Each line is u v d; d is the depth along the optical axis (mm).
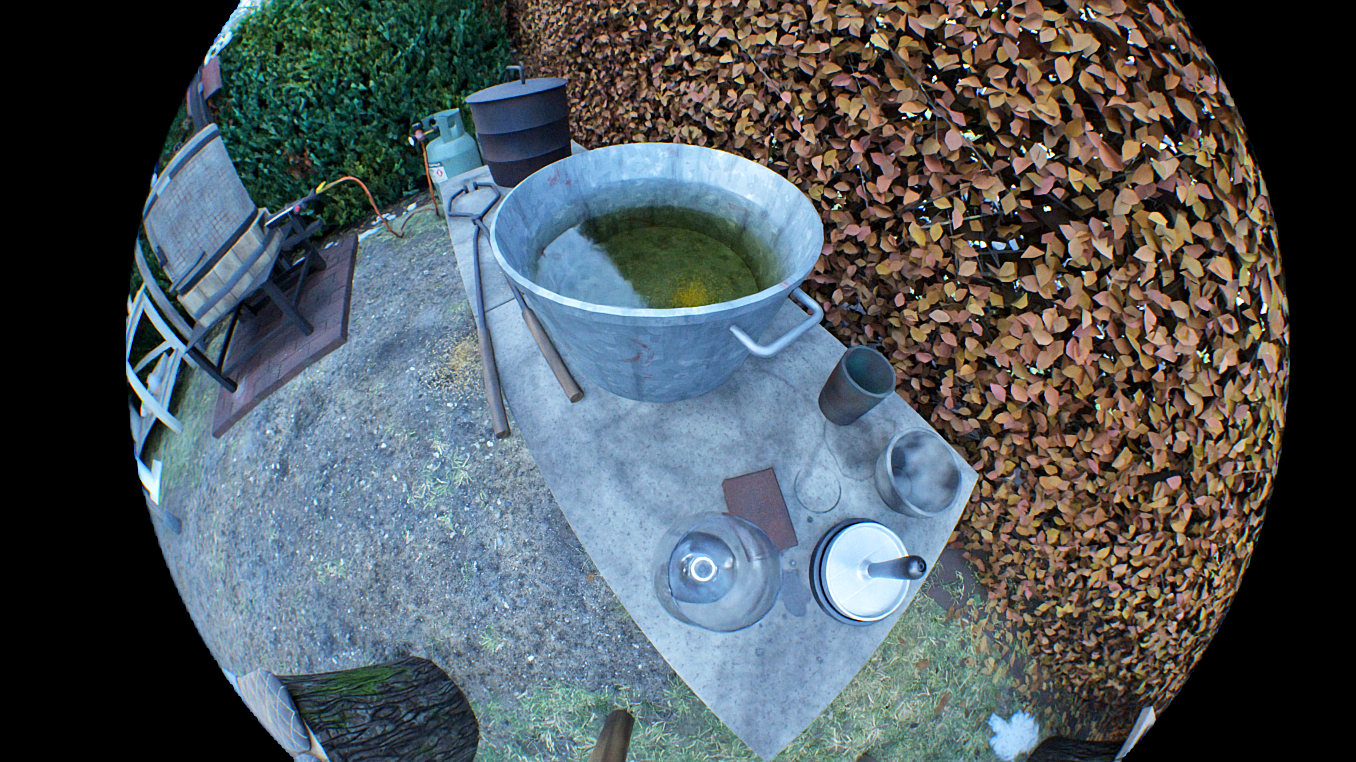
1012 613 579
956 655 576
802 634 278
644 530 336
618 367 335
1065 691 396
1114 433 308
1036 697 422
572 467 368
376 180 1345
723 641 270
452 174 1284
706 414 433
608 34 835
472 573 626
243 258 539
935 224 484
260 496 503
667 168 489
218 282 436
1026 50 229
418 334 1038
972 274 465
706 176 492
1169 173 134
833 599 278
